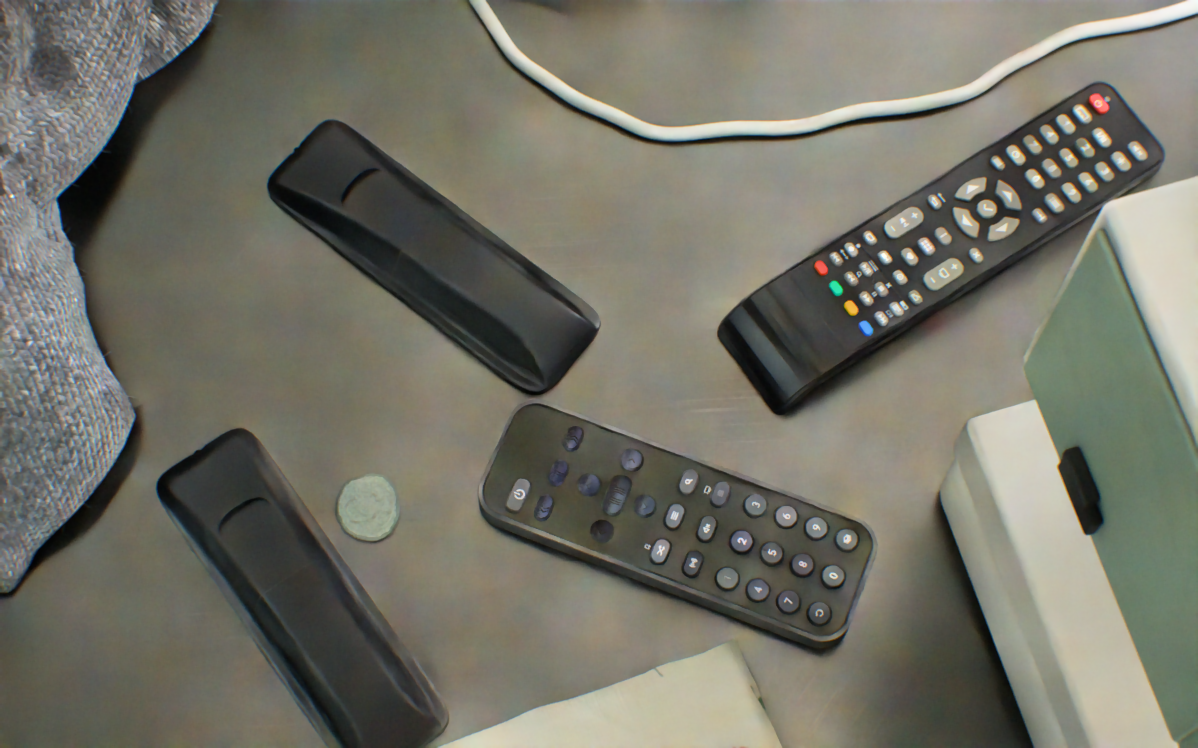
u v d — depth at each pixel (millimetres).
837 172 901
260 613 822
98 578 839
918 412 865
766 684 827
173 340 873
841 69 917
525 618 835
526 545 845
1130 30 923
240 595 829
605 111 903
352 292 880
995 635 815
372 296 880
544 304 857
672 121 908
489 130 906
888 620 836
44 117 864
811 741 819
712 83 914
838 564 831
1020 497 762
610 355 872
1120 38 923
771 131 902
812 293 861
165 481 844
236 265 884
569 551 839
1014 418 772
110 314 876
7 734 818
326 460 856
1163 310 567
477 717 821
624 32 922
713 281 883
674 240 889
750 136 906
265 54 917
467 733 819
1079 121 888
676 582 829
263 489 835
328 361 870
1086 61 919
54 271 835
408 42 920
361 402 864
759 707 820
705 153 903
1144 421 586
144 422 861
